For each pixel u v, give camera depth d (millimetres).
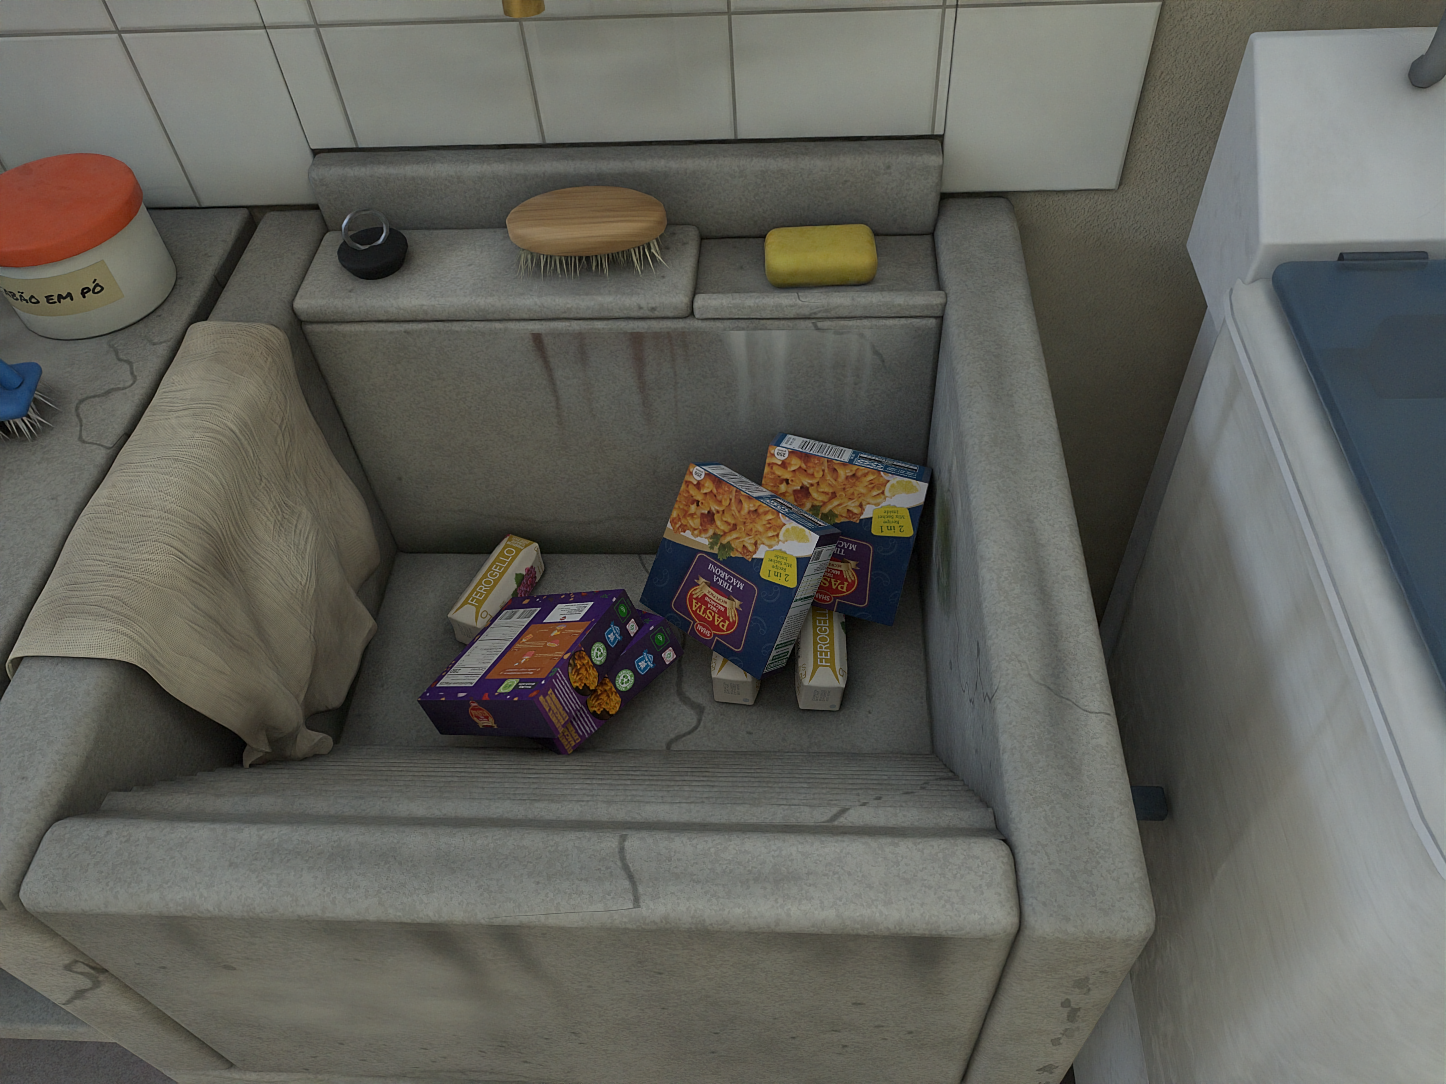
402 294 852
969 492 702
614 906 535
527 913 538
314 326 868
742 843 551
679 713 948
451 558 1072
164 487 713
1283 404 652
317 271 876
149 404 798
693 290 847
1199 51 806
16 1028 934
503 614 937
